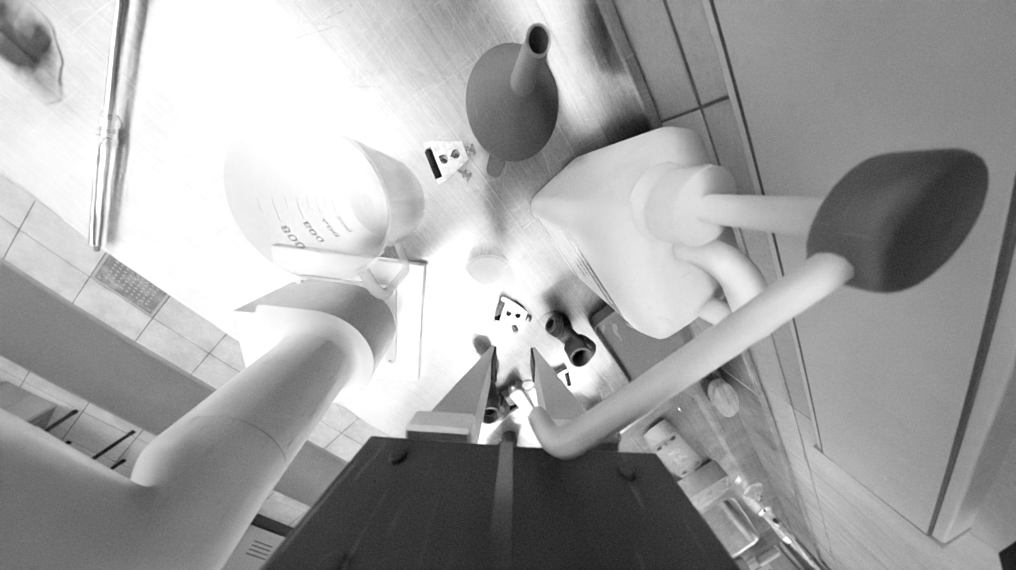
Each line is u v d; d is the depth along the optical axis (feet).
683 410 1.681
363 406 1.241
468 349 1.216
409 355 1.125
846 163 0.357
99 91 0.698
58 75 0.670
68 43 0.651
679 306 0.540
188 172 0.804
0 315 3.225
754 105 0.414
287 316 0.735
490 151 0.896
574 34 0.743
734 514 2.973
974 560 0.720
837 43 0.291
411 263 0.991
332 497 0.214
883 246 0.173
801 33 0.313
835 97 0.323
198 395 4.114
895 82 0.271
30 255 3.063
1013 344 0.317
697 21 0.491
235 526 0.400
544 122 0.824
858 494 1.104
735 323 0.216
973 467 0.469
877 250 0.175
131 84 0.706
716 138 0.622
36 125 0.697
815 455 1.237
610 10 0.612
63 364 3.593
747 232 0.728
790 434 1.339
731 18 0.365
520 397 1.280
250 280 0.953
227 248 0.902
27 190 0.745
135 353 3.709
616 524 0.201
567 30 0.757
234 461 0.429
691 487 1.912
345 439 4.933
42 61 0.653
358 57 0.773
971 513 0.603
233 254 0.912
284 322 0.740
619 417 0.234
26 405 3.563
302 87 0.777
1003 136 0.230
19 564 0.229
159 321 3.617
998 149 0.238
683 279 0.515
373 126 0.843
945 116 0.255
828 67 0.311
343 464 5.146
